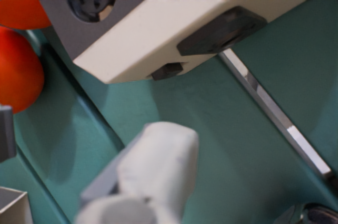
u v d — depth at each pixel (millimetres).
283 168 138
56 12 102
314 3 118
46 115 206
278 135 136
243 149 145
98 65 99
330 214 127
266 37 129
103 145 188
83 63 102
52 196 232
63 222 226
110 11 93
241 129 143
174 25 83
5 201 231
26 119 218
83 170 202
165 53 95
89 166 198
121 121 177
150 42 88
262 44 130
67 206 218
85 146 195
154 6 85
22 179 237
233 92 141
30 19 149
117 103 175
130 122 174
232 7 82
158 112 163
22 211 246
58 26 103
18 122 223
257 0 87
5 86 164
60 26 103
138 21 88
